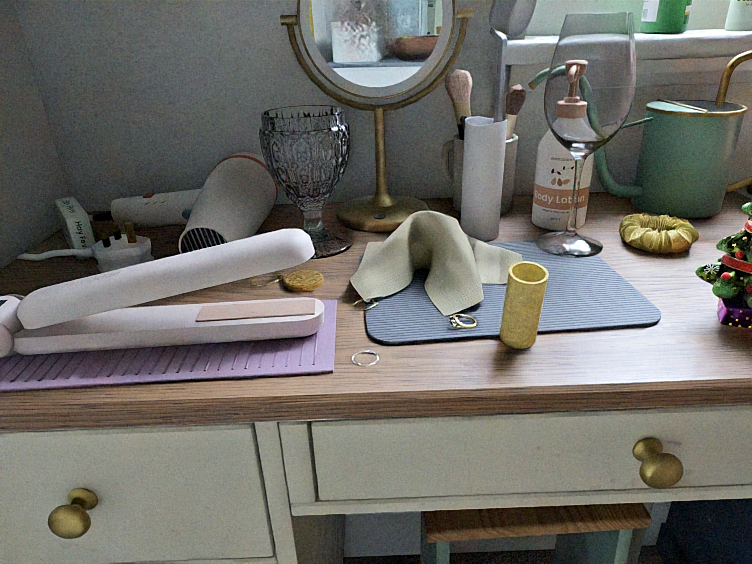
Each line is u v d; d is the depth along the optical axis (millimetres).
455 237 501
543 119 759
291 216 724
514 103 634
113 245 576
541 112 755
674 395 377
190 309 444
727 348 410
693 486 444
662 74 722
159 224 685
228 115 750
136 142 764
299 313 428
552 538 1092
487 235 615
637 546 1025
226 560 470
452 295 476
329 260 587
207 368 405
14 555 462
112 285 403
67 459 417
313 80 641
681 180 647
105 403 377
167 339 421
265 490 446
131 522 447
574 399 377
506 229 653
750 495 445
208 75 727
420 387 380
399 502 442
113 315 439
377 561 1095
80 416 377
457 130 764
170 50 713
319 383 388
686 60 710
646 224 607
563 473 431
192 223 544
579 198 623
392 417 406
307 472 426
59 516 404
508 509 662
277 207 762
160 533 453
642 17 757
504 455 422
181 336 421
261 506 442
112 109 744
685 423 411
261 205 628
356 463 423
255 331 423
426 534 638
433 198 774
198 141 764
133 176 784
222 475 426
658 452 410
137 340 420
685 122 622
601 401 378
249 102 743
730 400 380
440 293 486
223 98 740
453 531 637
